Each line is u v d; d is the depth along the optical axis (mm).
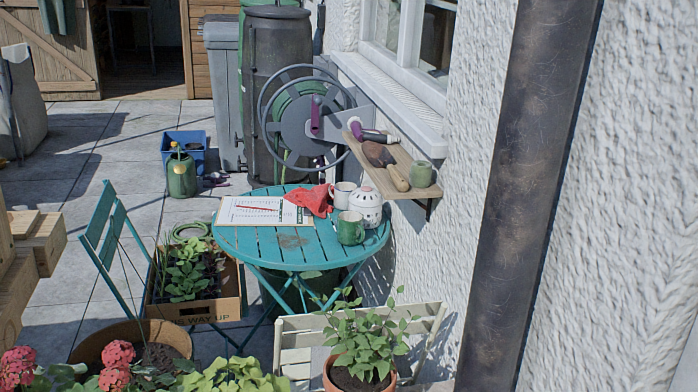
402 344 1008
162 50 8057
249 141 3009
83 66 5385
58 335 2309
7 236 1298
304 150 2045
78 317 2424
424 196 1423
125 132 4719
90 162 4067
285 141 2013
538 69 790
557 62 780
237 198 1969
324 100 1983
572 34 764
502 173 875
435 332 1359
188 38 5537
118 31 8111
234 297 1709
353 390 1110
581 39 775
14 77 3922
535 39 778
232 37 3569
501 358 1001
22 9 5033
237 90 3749
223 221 1801
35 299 2527
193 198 3598
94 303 2522
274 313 2393
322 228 1803
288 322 1231
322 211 1887
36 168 3909
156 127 4887
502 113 859
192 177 3580
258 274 1670
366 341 1079
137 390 1000
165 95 5871
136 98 5703
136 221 3264
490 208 913
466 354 1034
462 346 1051
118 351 975
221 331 2198
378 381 1136
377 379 1141
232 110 3804
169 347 1495
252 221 1812
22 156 3886
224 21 3995
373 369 1166
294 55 2793
